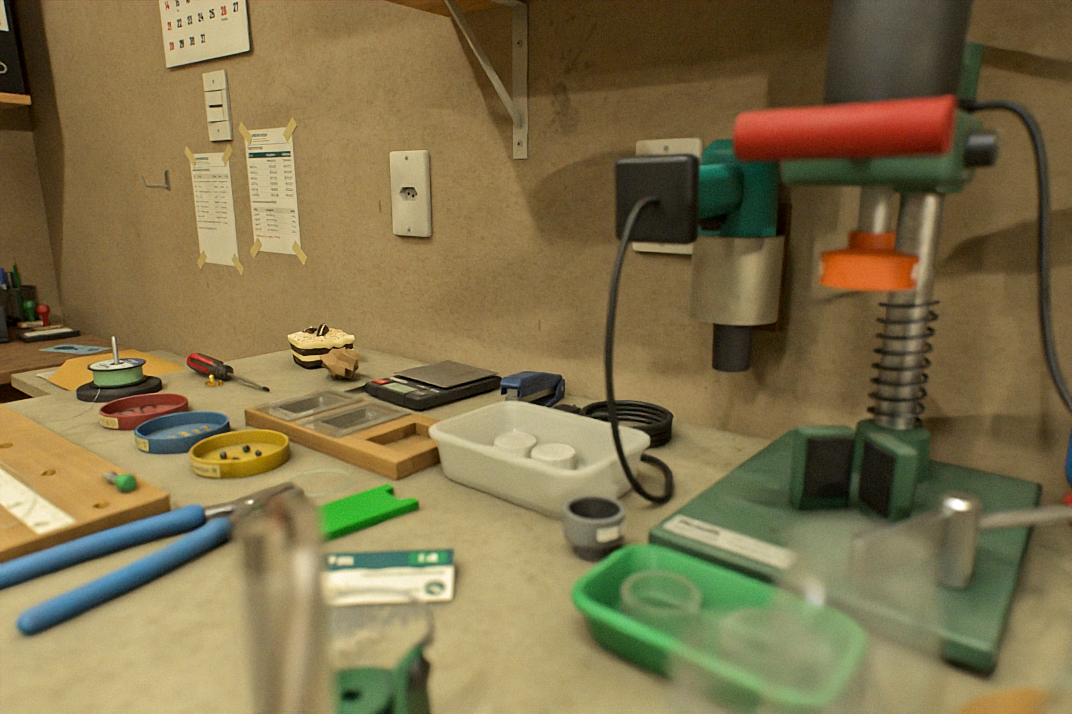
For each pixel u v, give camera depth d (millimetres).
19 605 432
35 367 1438
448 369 900
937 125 322
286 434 707
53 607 408
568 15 794
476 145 915
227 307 1404
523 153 864
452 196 958
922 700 354
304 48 1104
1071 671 377
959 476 571
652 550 437
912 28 383
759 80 674
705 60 704
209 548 491
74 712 345
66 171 1796
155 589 448
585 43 787
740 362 673
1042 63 541
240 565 192
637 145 756
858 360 662
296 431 695
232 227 1336
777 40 658
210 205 1373
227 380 929
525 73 842
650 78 744
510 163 884
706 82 707
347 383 916
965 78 482
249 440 691
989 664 362
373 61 1010
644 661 368
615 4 755
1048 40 537
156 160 1482
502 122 881
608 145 790
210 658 382
